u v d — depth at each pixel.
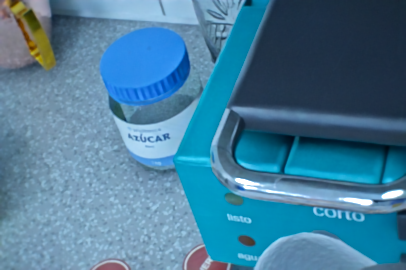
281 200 0.292
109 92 0.636
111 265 0.587
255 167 0.332
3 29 0.758
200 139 0.349
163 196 0.659
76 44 0.830
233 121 0.318
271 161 0.331
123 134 0.657
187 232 0.627
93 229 0.651
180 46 0.627
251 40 0.388
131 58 0.630
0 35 0.761
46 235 0.658
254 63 0.336
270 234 0.363
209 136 0.349
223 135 0.313
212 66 0.758
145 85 0.604
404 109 0.299
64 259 0.636
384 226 0.331
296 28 0.346
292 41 0.340
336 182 0.285
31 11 0.733
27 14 0.731
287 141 0.338
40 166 0.716
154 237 0.631
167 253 0.618
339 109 0.307
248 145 0.340
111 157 0.704
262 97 0.321
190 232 0.627
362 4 0.347
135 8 0.829
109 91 0.629
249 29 0.394
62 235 0.654
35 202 0.687
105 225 0.651
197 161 0.342
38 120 0.760
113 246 0.634
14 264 0.644
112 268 0.585
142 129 0.633
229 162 0.303
